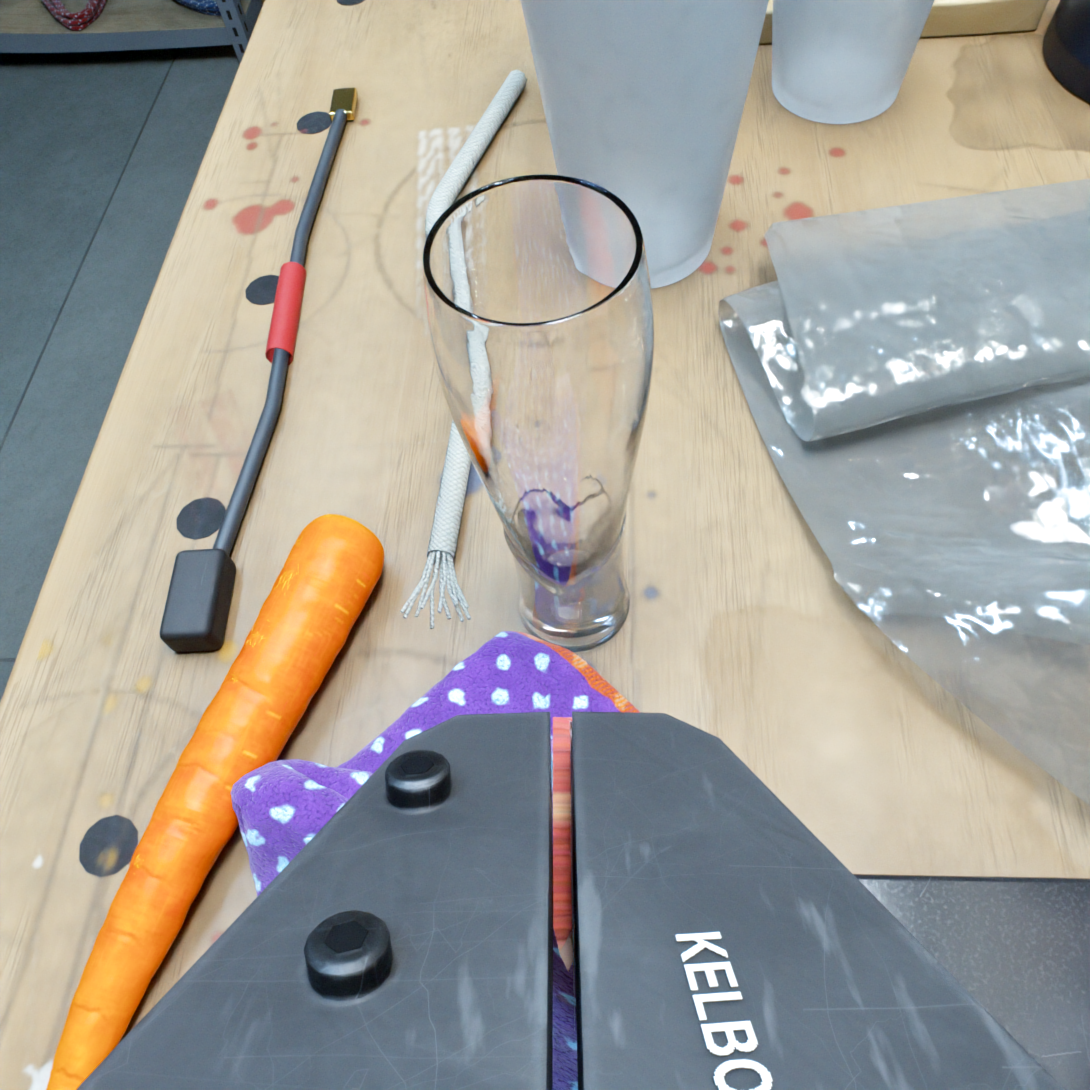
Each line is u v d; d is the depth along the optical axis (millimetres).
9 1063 250
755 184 413
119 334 1681
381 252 408
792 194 407
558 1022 136
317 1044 59
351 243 413
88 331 1691
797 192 408
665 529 322
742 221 400
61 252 1816
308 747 290
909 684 286
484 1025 60
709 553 316
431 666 301
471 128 450
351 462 348
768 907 70
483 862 75
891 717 281
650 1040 59
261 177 442
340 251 410
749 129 433
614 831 79
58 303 1738
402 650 305
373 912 70
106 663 311
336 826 80
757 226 398
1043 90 433
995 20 452
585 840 77
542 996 62
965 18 452
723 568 312
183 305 400
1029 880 237
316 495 341
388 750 277
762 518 321
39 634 319
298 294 386
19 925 268
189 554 315
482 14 503
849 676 289
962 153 414
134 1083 56
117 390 377
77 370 1641
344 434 356
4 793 290
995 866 256
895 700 284
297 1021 61
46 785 290
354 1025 60
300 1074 57
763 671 292
